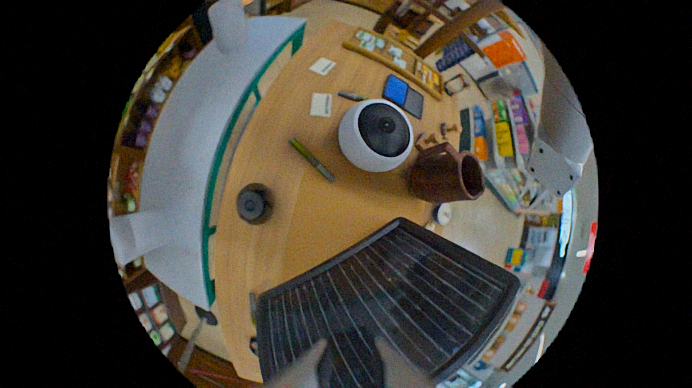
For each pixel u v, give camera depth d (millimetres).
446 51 476
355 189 366
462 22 181
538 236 2814
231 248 276
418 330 127
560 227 1757
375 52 364
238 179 280
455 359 69
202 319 693
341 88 345
